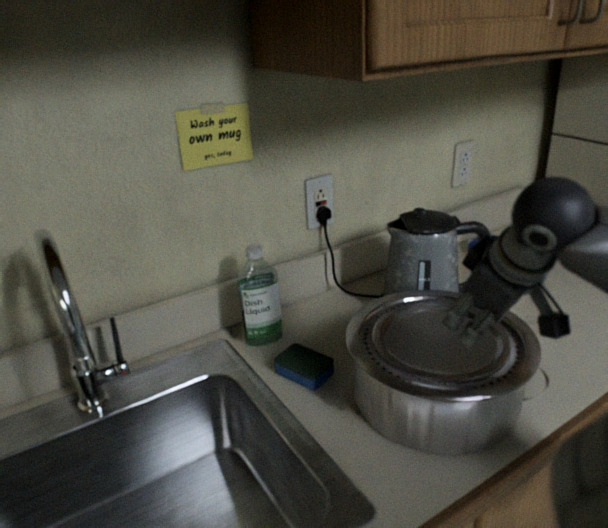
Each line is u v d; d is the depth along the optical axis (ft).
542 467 2.473
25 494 2.661
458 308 2.054
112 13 2.498
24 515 2.694
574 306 3.558
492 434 2.424
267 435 2.771
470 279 1.875
